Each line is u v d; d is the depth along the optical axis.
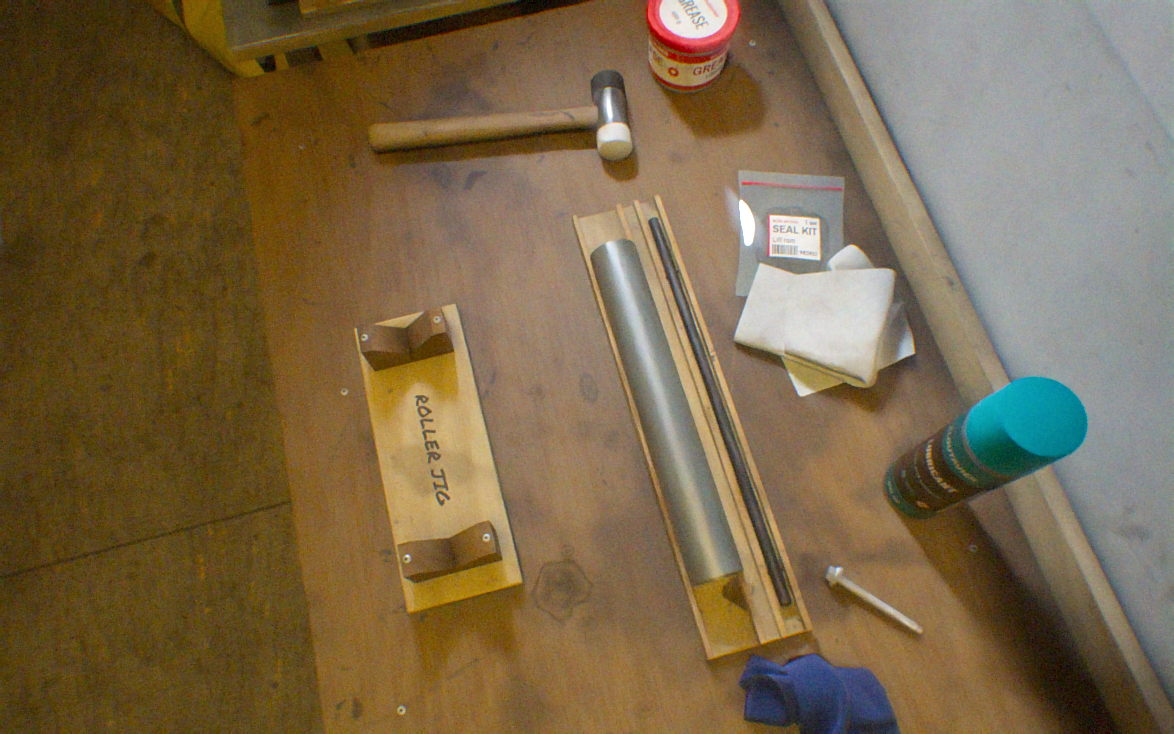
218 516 1.643
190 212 1.898
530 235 0.877
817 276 0.826
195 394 1.737
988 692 0.709
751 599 0.721
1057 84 0.604
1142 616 0.662
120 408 1.729
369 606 0.743
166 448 1.696
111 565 1.612
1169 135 0.522
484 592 0.729
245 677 1.534
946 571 0.745
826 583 0.744
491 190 0.898
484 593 0.730
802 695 0.677
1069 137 0.605
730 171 0.901
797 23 0.947
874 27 0.830
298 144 0.924
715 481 0.769
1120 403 0.623
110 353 1.775
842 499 0.771
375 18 0.990
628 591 0.744
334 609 0.743
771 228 0.859
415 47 0.970
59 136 1.980
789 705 0.686
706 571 0.694
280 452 1.689
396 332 0.787
